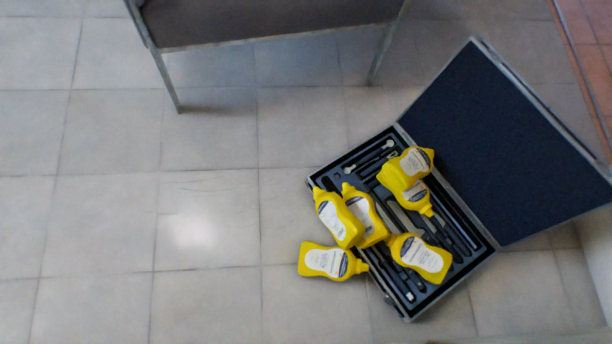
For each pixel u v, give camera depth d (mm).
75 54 1226
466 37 1381
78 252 1010
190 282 1006
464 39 1376
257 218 1081
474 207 1055
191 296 993
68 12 1282
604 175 773
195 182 1105
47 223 1030
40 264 992
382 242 1033
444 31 1382
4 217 1027
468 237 1054
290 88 1244
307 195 1117
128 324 958
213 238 1051
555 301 1064
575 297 1073
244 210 1086
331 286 1030
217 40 908
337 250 985
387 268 1014
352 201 1007
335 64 1292
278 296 1010
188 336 959
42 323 944
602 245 1060
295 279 1030
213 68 1248
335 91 1254
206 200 1088
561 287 1080
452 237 1060
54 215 1039
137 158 1117
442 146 1058
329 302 1015
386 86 1277
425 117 1065
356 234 918
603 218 1053
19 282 973
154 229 1047
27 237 1013
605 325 1051
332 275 979
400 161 999
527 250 1111
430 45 1354
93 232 1032
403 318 989
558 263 1104
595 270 1085
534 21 1435
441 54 1344
